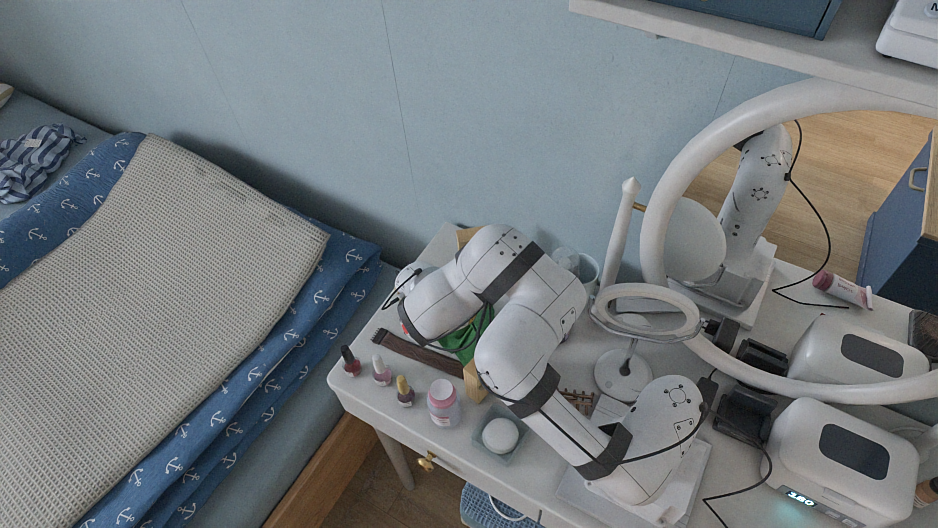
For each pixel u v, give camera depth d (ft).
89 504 3.615
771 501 3.001
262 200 4.657
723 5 1.741
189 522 3.688
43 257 4.821
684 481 2.794
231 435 3.894
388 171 4.205
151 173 4.984
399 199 4.405
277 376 4.148
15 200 5.445
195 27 4.134
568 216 3.548
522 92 3.023
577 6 1.905
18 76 6.724
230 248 4.651
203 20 4.021
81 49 5.347
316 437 4.280
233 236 4.663
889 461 2.748
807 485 2.810
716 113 2.545
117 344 4.396
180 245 4.768
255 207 4.667
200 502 3.703
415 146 3.825
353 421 4.538
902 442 2.801
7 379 4.179
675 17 1.790
